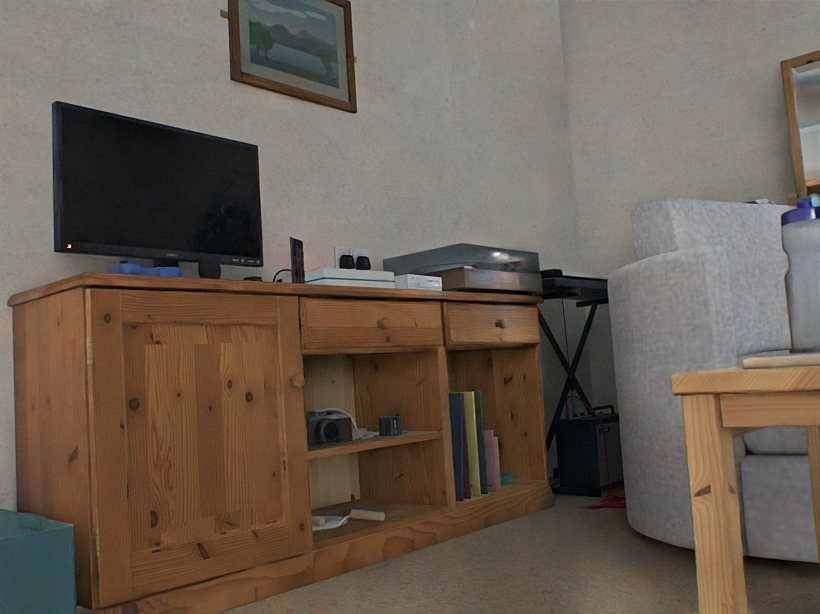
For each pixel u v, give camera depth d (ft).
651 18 11.143
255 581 5.389
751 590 4.850
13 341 5.502
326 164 8.125
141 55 6.637
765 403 2.792
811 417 2.682
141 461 4.846
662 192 10.985
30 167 5.828
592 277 9.399
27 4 5.935
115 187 5.607
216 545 5.157
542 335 10.834
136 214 5.716
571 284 8.989
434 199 9.390
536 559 6.041
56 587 4.270
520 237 10.692
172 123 6.797
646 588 5.069
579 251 11.861
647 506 5.808
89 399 4.673
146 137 5.848
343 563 5.992
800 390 2.656
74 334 4.793
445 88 9.799
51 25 6.063
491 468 7.726
